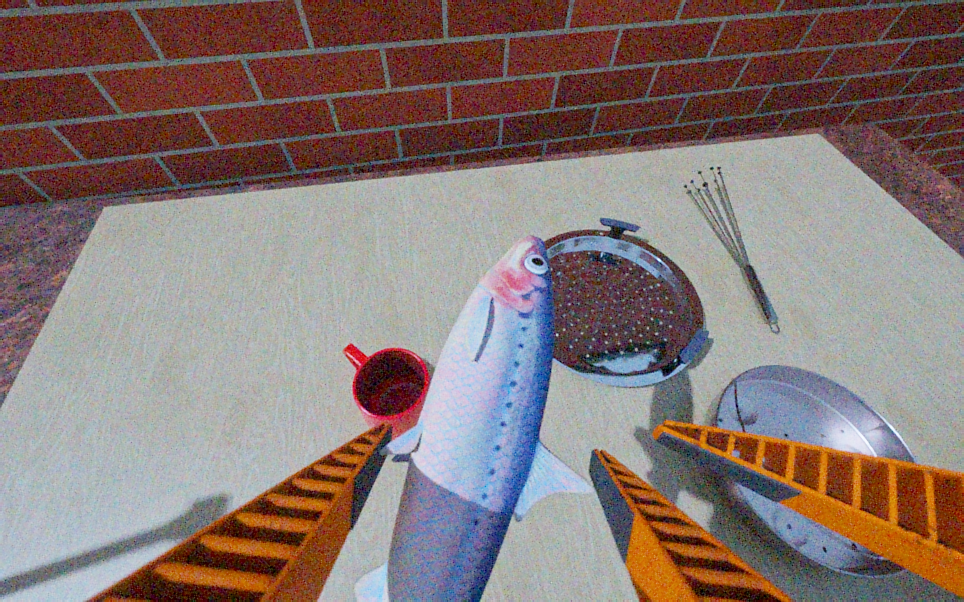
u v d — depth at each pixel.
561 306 0.567
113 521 0.404
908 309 0.582
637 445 0.460
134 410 0.469
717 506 0.425
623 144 0.940
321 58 0.635
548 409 0.482
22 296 0.558
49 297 0.558
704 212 0.683
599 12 0.678
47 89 0.584
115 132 0.654
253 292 0.571
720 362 0.525
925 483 0.121
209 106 0.655
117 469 0.432
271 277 0.587
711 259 0.630
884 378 0.517
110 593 0.069
